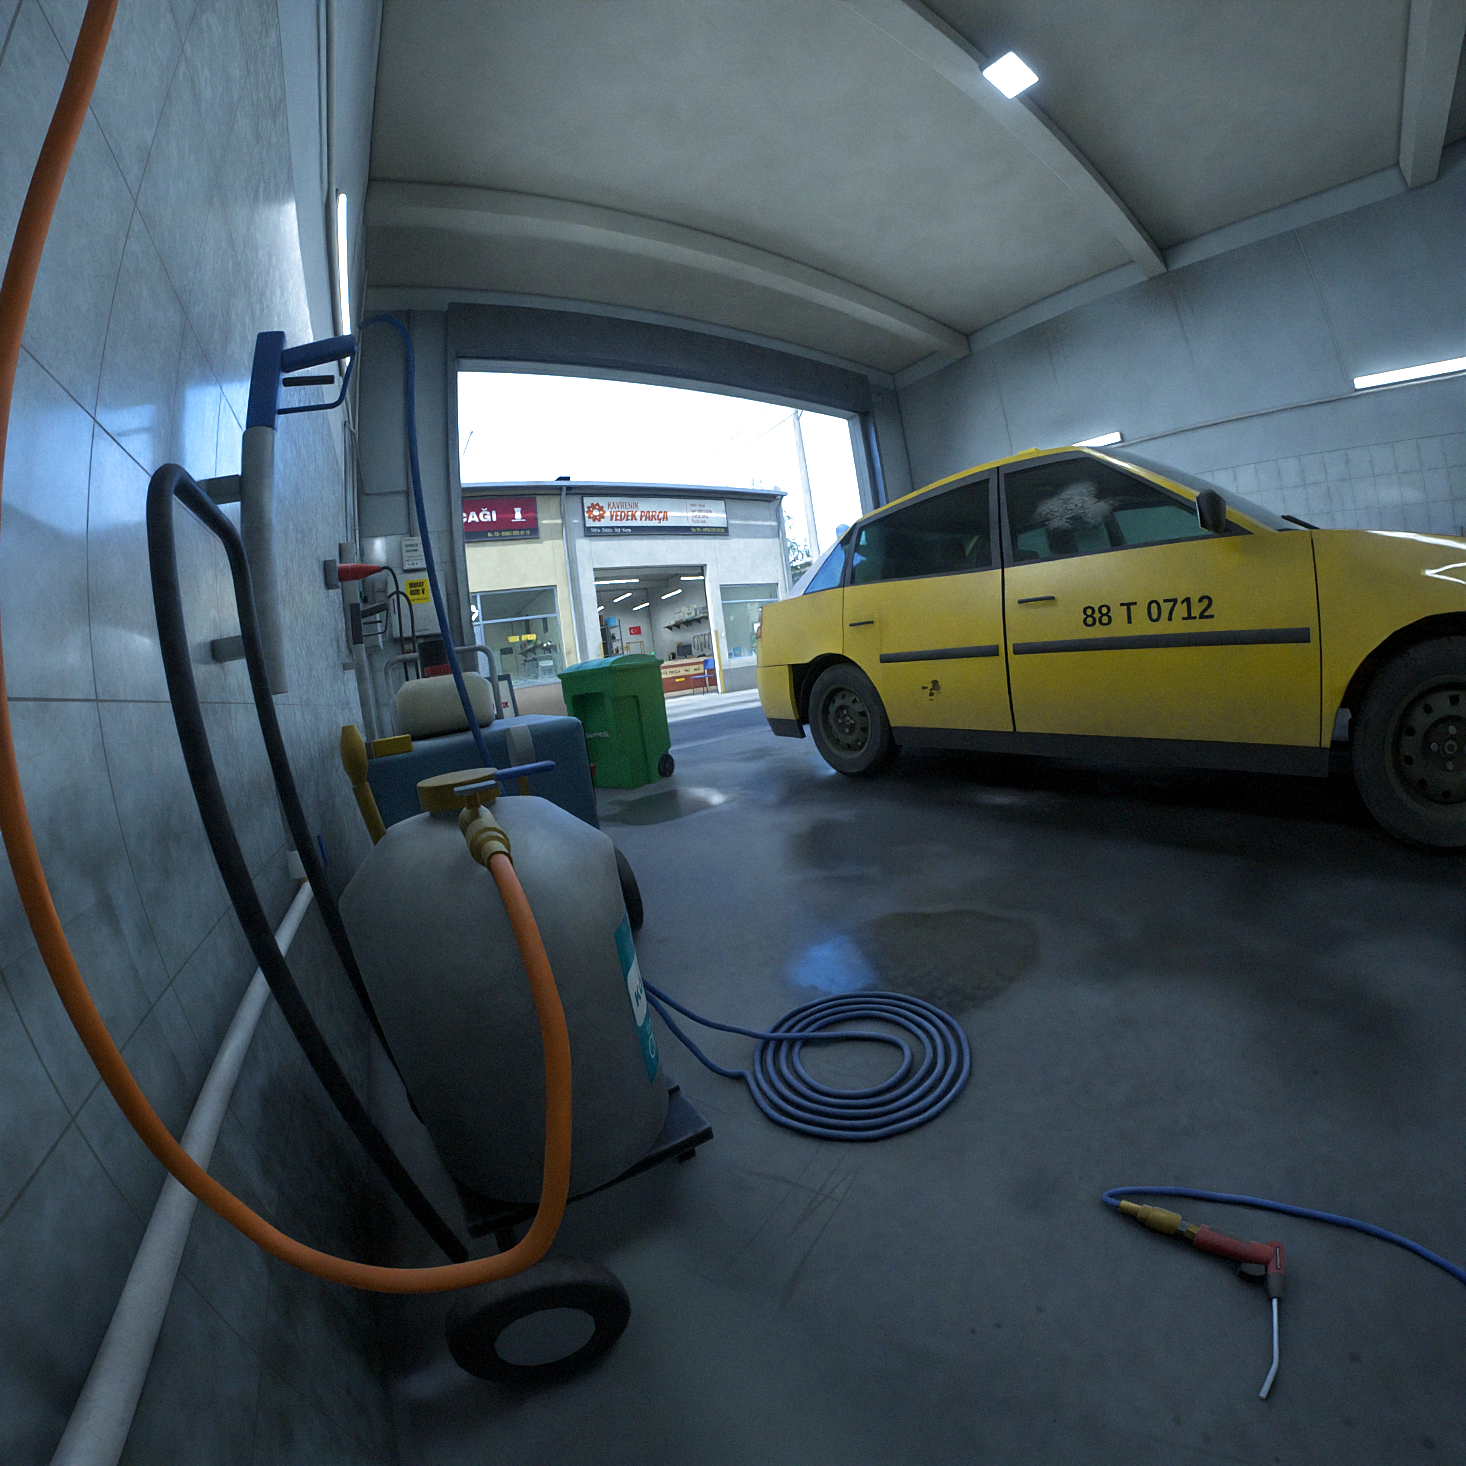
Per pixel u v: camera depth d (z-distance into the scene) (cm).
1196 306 322.6
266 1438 13.2
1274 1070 55.5
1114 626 164.3
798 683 382.1
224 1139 29.5
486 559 980.8
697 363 462.3
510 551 1004.9
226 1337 16.2
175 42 17.7
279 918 66.3
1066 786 224.1
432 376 354.9
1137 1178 48.7
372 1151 35.8
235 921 49.8
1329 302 229.6
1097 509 275.3
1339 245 203.3
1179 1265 34.9
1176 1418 20.1
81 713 25.9
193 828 44.2
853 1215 55.2
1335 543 101.6
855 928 135.0
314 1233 35.9
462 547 368.3
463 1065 41.7
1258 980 76.2
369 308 317.8
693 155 261.0
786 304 463.2
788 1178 63.0
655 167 268.1
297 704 108.1
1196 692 144.2
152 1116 12.5
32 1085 12.8
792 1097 78.2
